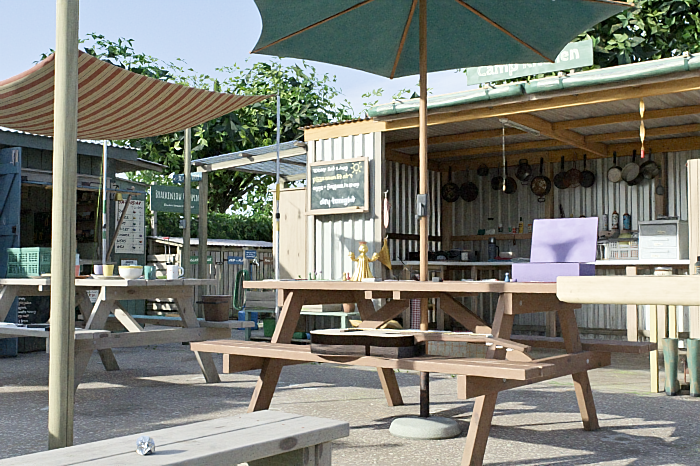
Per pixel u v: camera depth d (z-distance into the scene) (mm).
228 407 4727
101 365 6870
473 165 9674
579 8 3851
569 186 9022
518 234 9332
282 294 4116
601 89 6106
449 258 9366
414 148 9171
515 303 3343
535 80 6428
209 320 5756
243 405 4798
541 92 6409
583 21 3962
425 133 4024
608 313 8716
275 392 5317
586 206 8885
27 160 8064
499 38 4496
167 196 13175
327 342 3363
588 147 8267
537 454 3502
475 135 8097
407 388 5496
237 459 1597
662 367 6700
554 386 5588
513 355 3670
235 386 5598
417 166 9606
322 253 7918
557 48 4405
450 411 4569
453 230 9937
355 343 3333
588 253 3809
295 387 5547
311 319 7963
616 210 8702
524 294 3409
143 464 1459
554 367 3052
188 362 7095
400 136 8449
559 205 9091
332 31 4395
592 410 4035
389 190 9200
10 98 5187
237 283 11521
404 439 3818
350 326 7657
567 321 3833
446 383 5742
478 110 6886
